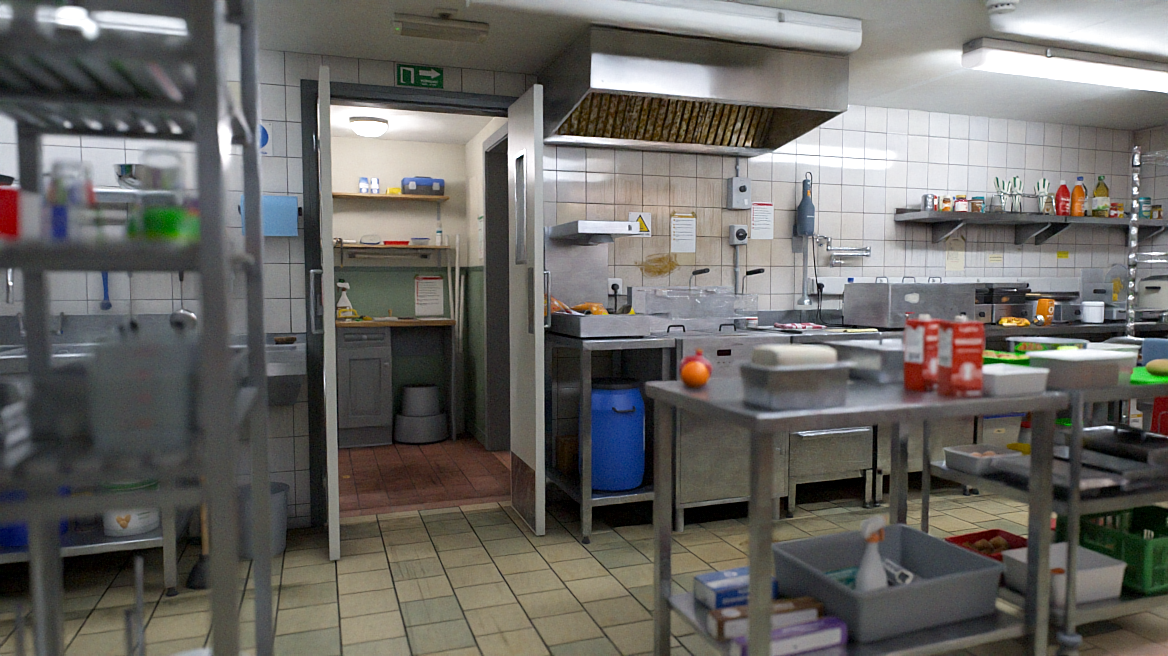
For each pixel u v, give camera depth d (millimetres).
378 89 3533
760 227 4278
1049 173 5003
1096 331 4257
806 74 3395
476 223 5399
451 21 2979
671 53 3167
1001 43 3247
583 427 3274
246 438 3432
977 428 4039
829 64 3433
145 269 1409
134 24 2737
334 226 5444
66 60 1167
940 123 4673
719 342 3427
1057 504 2092
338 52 3420
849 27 2981
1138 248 5322
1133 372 2402
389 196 5351
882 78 3879
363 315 5546
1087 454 2456
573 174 3889
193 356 1534
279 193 3423
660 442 2182
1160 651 604
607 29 3066
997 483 2277
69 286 3169
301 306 3481
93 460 1096
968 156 4764
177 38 3216
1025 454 2535
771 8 2858
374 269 5549
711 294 3773
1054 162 5013
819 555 2319
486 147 4957
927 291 3844
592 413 3397
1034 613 2018
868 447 3799
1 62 1191
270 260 3426
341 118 4805
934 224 4673
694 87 3211
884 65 3644
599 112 3749
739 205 4159
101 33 1070
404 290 5636
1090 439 2501
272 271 3431
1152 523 2571
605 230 3384
